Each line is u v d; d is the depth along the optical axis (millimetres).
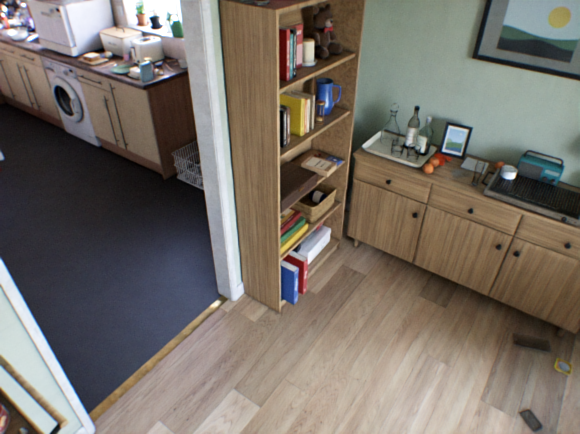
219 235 2511
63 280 2929
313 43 2131
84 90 3990
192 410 2220
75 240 3264
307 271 2684
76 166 4127
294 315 2740
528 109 2468
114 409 2211
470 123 2703
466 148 2706
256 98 1947
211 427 2152
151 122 3631
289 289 2638
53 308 2732
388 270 3088
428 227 2733
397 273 3066
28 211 3540
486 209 2441
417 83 2770
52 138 4576
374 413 2232
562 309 2476
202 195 3785
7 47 4454
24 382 1415
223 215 2394
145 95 3488
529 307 2597
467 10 2392
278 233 2347
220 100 2041
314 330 2651
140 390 2301
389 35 2718
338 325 2685
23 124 4833
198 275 3002
